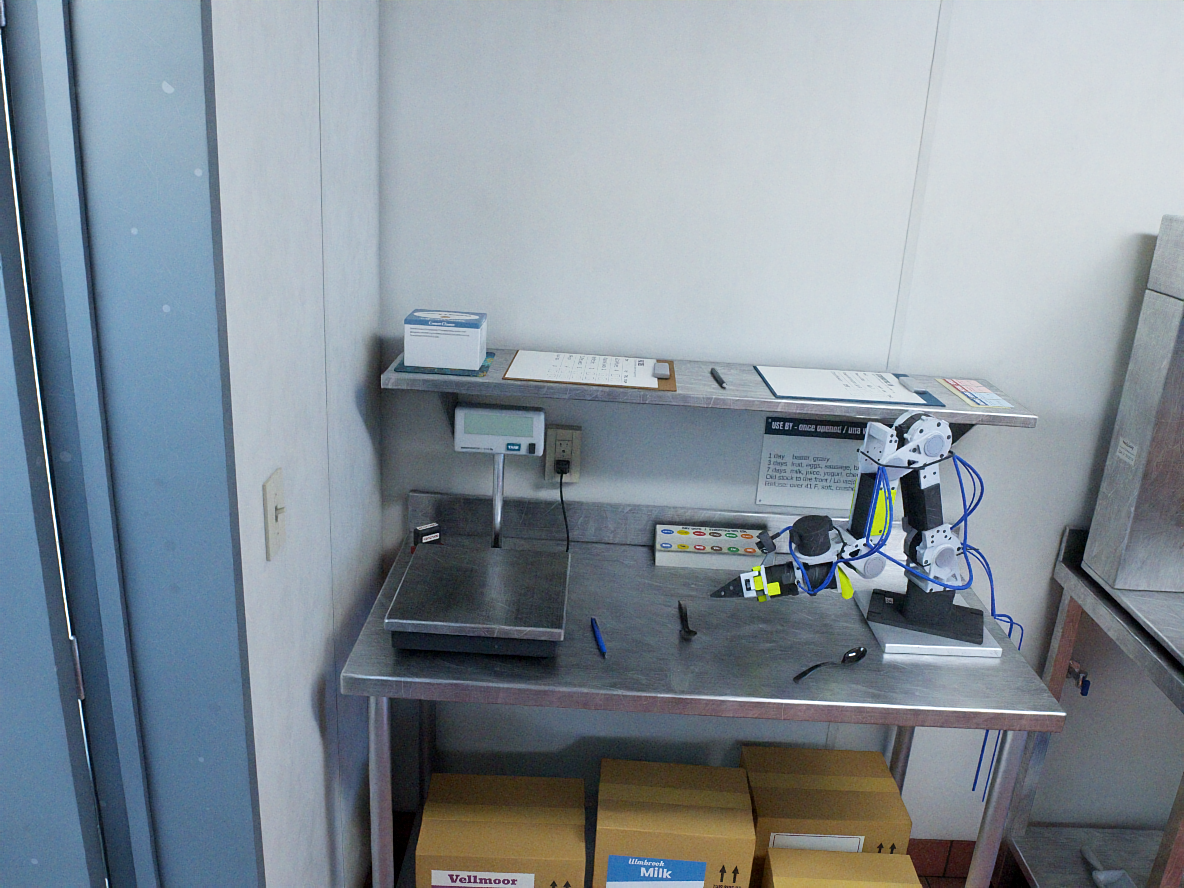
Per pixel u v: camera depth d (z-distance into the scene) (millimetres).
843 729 2297
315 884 1721
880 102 1850
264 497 1330
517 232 1936
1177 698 1664
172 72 1009
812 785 2129
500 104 1859
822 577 1703
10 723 1216
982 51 1818
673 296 1974
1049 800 2360
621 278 1963
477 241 1943
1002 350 2002
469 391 1762
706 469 2092
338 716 1824
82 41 1000
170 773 1292
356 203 1740
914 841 2392
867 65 1829
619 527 2113
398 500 2122
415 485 2110
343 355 1718
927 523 1722
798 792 2104
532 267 1958
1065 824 2383
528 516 2107
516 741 2316
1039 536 2134
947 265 1948
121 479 1157
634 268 1957
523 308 1985
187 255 1071
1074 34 1805
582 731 2305
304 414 1504
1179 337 1771
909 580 1821
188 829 1321
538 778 2099
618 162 1891
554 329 1998
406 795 2370
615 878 1915
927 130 1863
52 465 1158
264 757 1397
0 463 1104
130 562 1192
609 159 1890
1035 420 1768
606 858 1901
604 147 1883
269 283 1304
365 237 1824
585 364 1904
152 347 1105
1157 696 2263
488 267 1959
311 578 1596
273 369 1343
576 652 1685
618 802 1950
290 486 1454
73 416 1132
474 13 1807
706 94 1849
